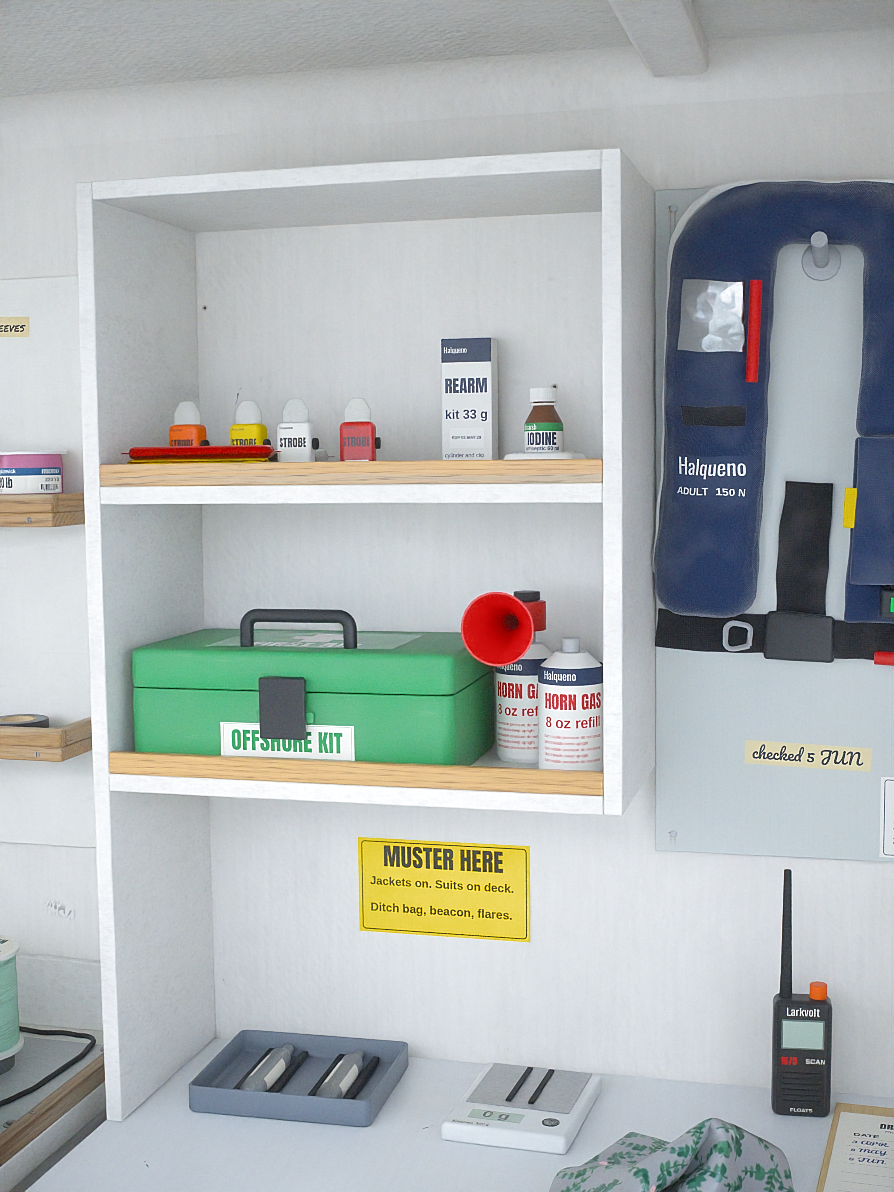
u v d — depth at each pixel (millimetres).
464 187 1490
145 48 1561
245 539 1785
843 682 1615
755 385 1572
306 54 1596
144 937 1661
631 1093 1676
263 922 1823
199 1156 1533
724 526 1586
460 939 1762
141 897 1654
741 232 1549
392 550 1741
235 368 1770
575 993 1733
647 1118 1611
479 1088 1642
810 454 1603
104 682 1570
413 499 1470
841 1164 1484
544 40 1552
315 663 1537
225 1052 1739
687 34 1407
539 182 1467
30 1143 1564
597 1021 1730
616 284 1404
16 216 1823
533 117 1658
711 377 1572
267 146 1737
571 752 1529
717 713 1651
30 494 1705
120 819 1605
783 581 1616
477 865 1748
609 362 1412
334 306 1733
